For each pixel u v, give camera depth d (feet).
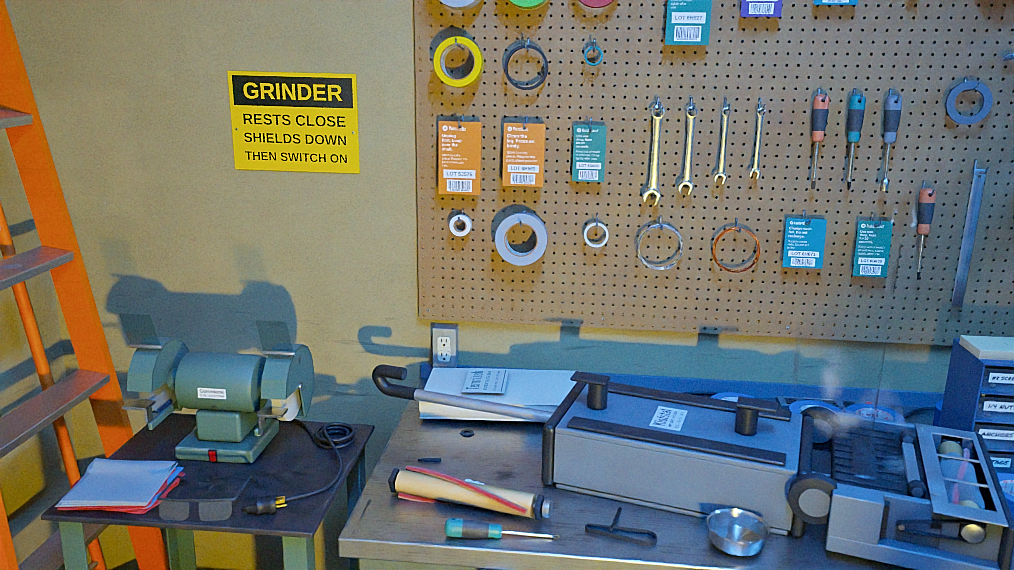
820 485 4.866
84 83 7.023
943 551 4.734
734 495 5.183
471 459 5.995
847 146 6.436
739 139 6.493
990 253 6.530
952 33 6.132
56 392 6.474
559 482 5.598
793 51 6.278
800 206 6.584
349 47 6.703
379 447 7.670
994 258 6.537
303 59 6.769
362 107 6.824
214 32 6.788
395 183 6.969
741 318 6.883
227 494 5.511
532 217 6.580
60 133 7.166
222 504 5.396
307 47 6.739
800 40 6.252
